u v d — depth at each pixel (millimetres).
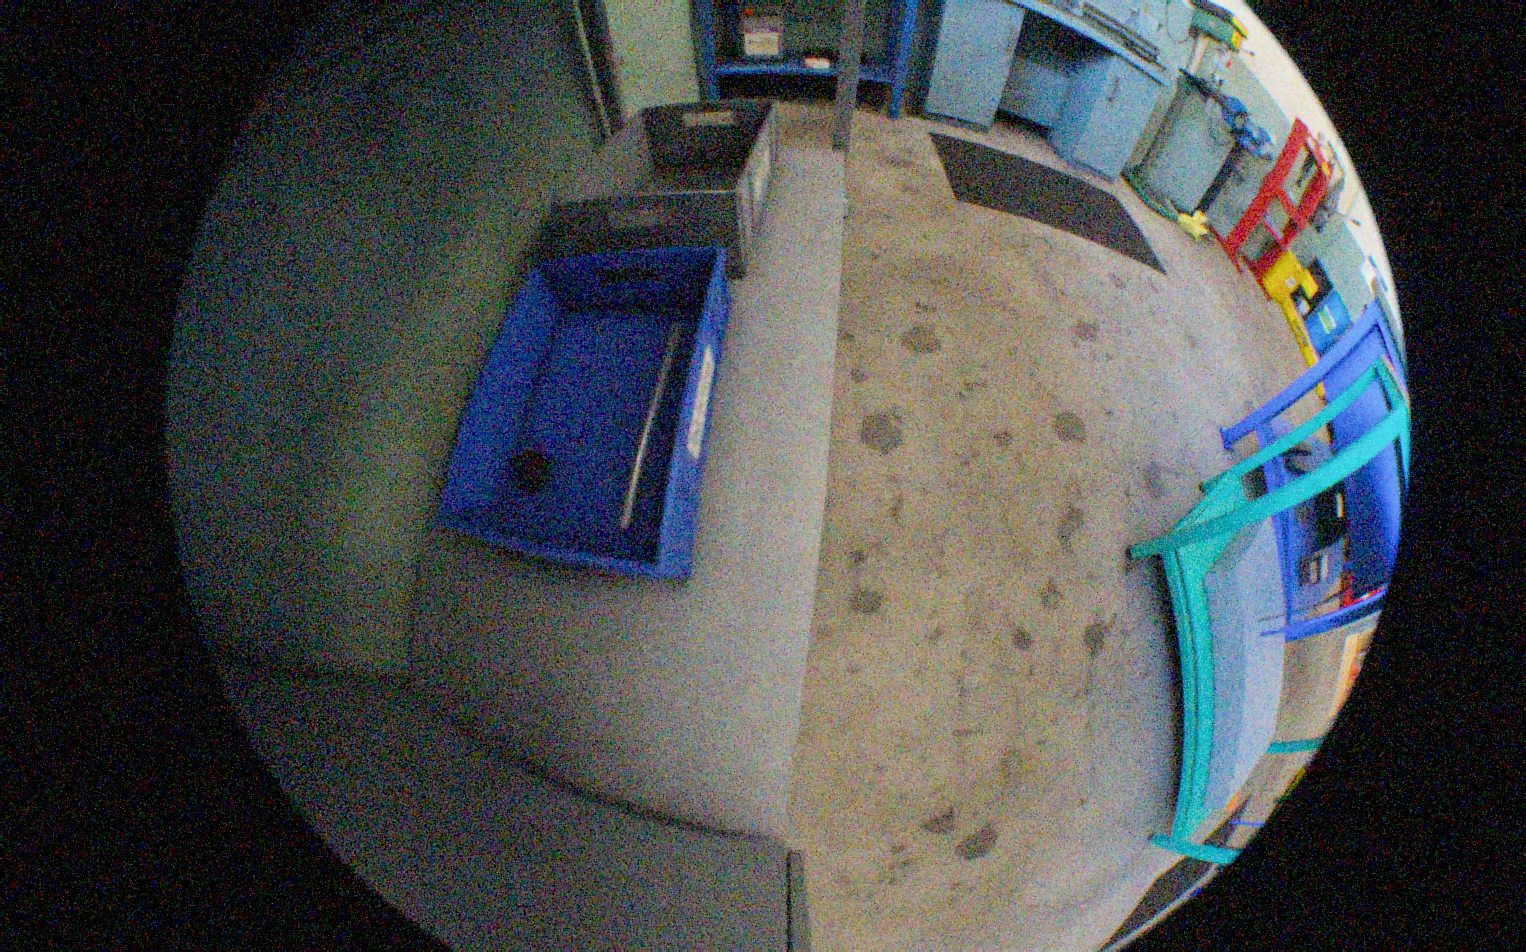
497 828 129
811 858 386
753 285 601
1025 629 565
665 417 499
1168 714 417
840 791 455
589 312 577
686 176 744
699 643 391
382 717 169
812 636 578
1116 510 649
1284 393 431
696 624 400
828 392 521
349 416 298
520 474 427
